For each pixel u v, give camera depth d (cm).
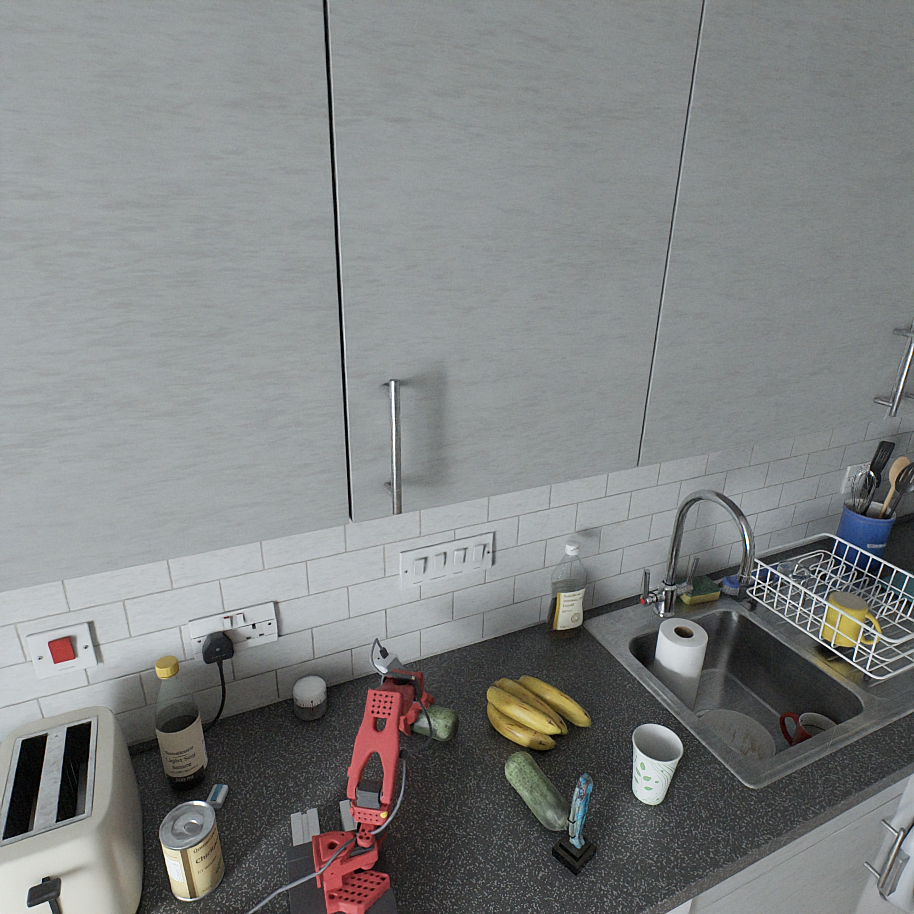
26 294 56.8
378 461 78.2
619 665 135.6
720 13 76.2
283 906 88.8
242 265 63.6
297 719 120.0
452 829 100.0
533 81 69.5
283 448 72.3
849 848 127.3
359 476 77.8
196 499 70.1
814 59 84.6
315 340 69.4
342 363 72.9
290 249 65.0
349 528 117.3
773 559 176.5
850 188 96.0
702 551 165.4
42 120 53.0
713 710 137.0
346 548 118.6
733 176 85.8
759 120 84.3
